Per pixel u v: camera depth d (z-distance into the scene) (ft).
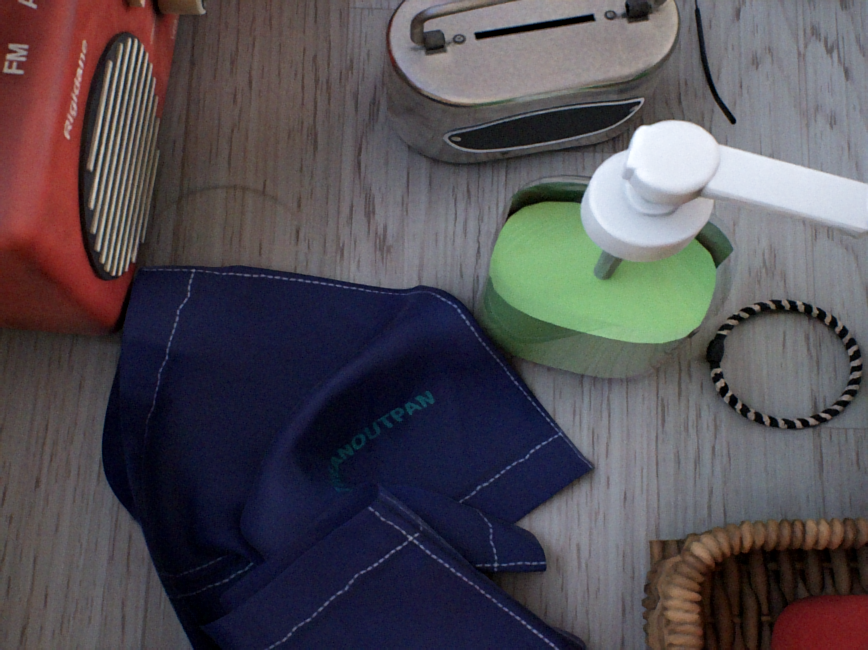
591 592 1.515
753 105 1.673
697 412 1.572
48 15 1.191
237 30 1.673
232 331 1.565
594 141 1.626
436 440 1.545
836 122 1.672
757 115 1.670
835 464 1.563
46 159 1.171
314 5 1.686
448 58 1.441
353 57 1.670
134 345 1.496
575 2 1.463
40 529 1.511
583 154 1.649
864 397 1.584
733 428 1.569
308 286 1.582
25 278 1.252
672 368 1.584
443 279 1.602
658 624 1.430
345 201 1.622
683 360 1.587
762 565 1.497
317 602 1.390
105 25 1.296
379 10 1.687
